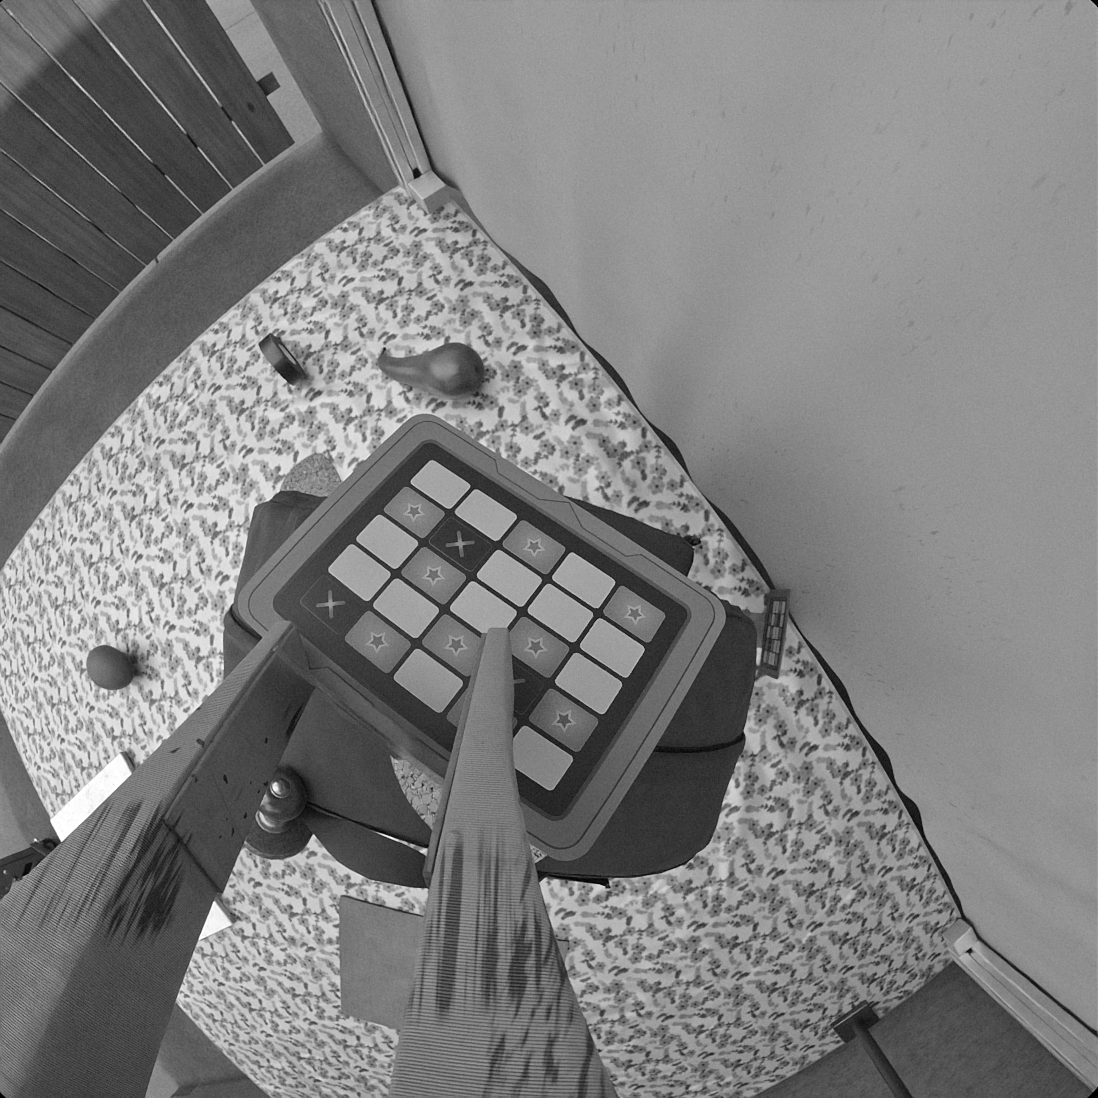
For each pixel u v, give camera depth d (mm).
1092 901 217
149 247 1560
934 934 534
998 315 146
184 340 1613
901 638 367
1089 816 207
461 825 62
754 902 562
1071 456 148
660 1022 551
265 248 1624
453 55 339
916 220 148
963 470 219
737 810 575
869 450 287
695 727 230
